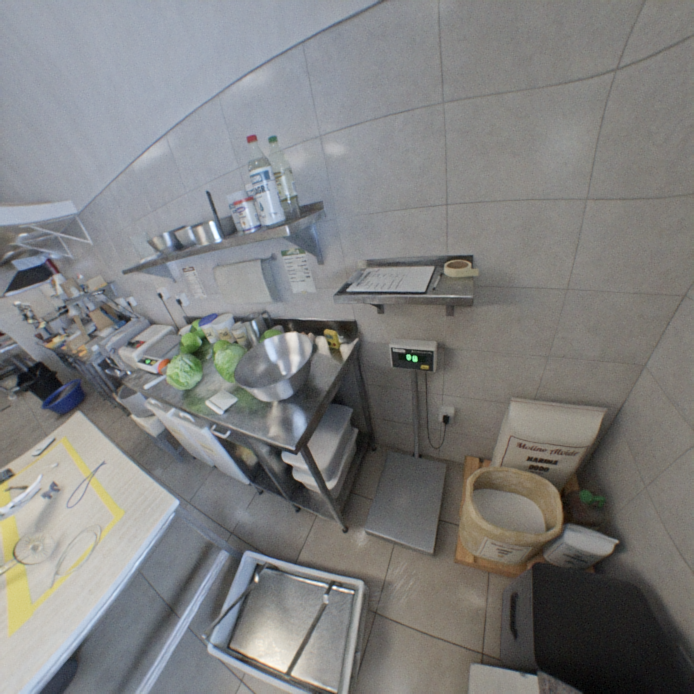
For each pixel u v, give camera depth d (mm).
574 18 445
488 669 563
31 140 1411
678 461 602
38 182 1692
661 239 583
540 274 801
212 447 1396
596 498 840
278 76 740
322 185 923
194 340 1495
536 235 741
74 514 901
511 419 988
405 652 902
